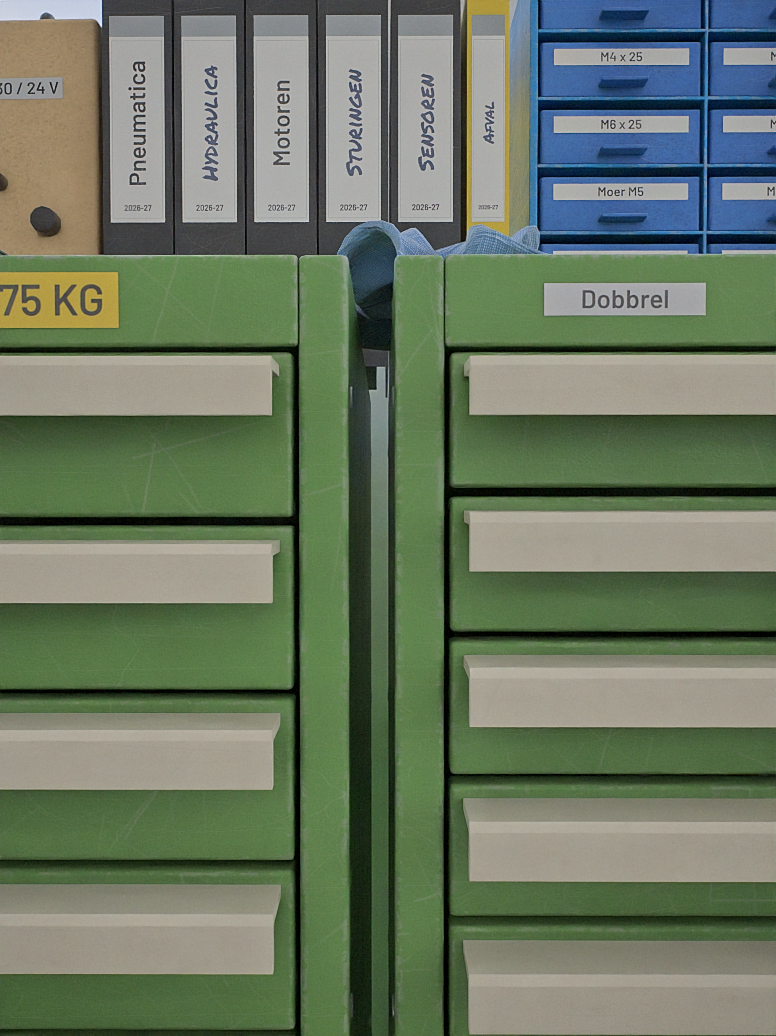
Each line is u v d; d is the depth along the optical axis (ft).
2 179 2.670
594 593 1.388
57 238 2.707
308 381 1.376
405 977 1.399
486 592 1.389
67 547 1.290
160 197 2.631
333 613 1.385
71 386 1.280
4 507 1.390
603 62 2.738
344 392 1.377
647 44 2.738
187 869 1.410
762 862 1.292
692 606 1.388
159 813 1.401
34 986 1.409
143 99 2.624
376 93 2.620
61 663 1.396
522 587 1.389
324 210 2.631
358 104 2.621
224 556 1.285
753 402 1.275
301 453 1.380
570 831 1.293
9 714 1.389
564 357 1.280
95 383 1.279
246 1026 1.409
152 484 1.388
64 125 2.698
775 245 2.751
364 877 2.442
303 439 1.379
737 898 1.399
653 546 1.281
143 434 1.386
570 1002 1.298
